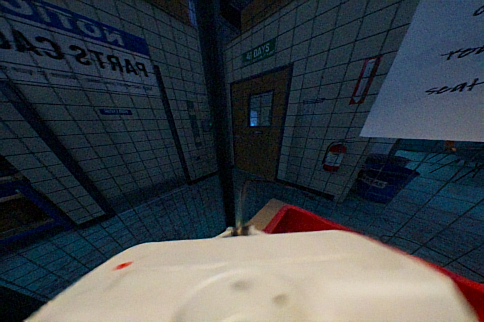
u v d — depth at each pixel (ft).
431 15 0.664
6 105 2.617
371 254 0.234
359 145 3.974
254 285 0.167
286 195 5.624
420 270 0.173
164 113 4.982
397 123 0.879
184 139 5.750
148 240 3.639
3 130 2.672
